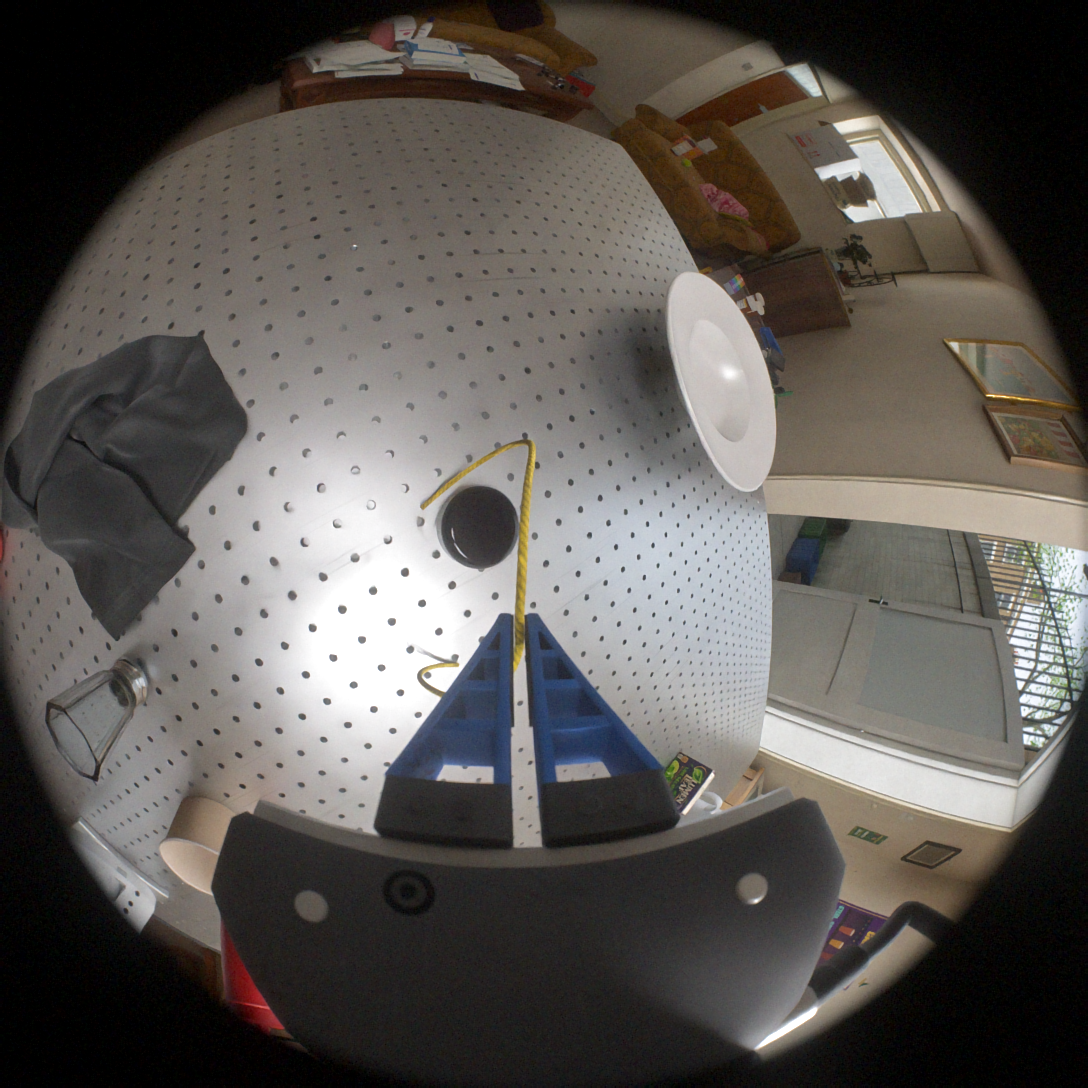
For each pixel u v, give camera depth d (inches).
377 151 4.61
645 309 12.08
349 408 6.91
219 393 4.65
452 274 7.59
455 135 5.71
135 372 2.63
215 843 3.27
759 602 21.42
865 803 23.41
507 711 2.83
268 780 5.99
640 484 12.61
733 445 13.48
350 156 4.17
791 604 70.41
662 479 13.34
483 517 8.41
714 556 16.44
